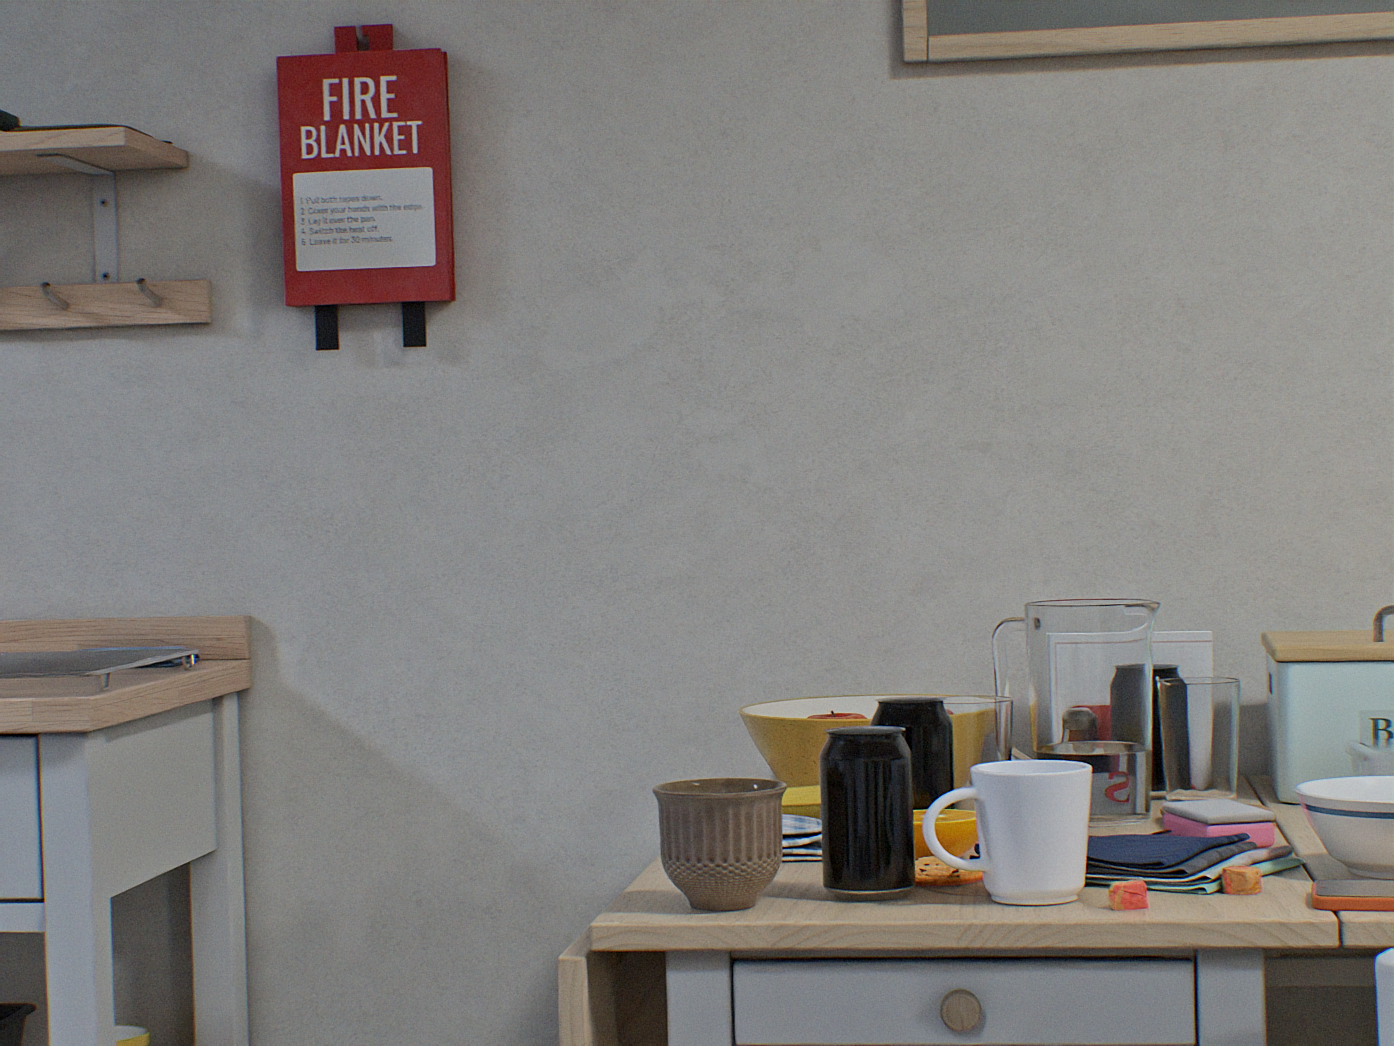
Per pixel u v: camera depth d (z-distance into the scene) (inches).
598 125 100.86
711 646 100.75
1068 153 98.45
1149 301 98.17
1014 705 99.22
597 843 101.55
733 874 69.26
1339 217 97.15
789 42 99.78
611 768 101.40
